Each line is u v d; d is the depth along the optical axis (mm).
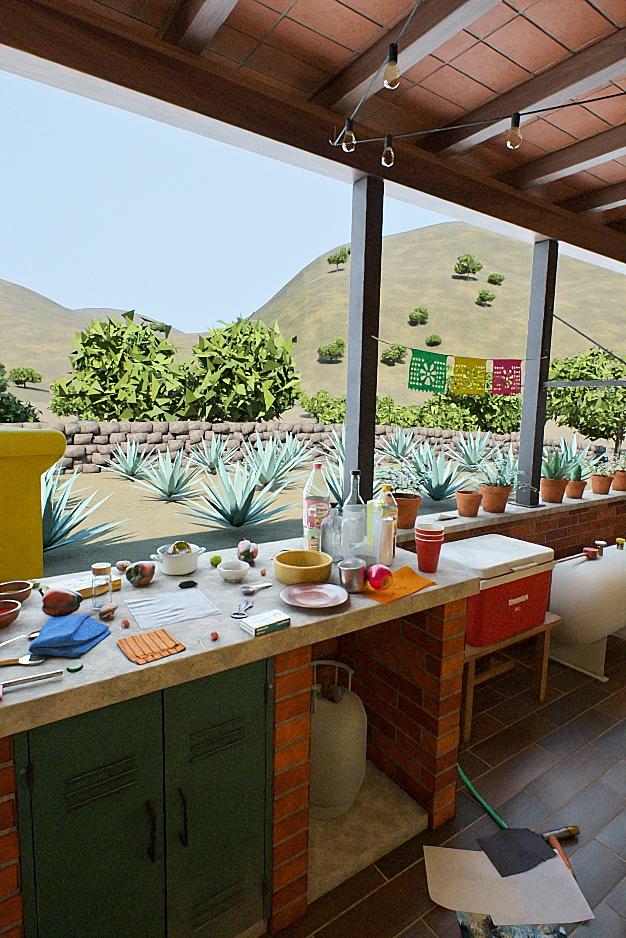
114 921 1148
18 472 2599
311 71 1920
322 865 1567
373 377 2298
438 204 2451
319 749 1674
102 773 1093
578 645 2879
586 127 2264
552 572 2807
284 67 1901
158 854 1191
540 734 2309
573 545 3410
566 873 1595
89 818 1089
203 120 1756
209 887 1282
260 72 1936
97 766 1086
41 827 1035
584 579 2679
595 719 2429
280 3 1595
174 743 1182
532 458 3079
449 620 1699
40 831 1035
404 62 1707
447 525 2595
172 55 1644
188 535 5543
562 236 2954
